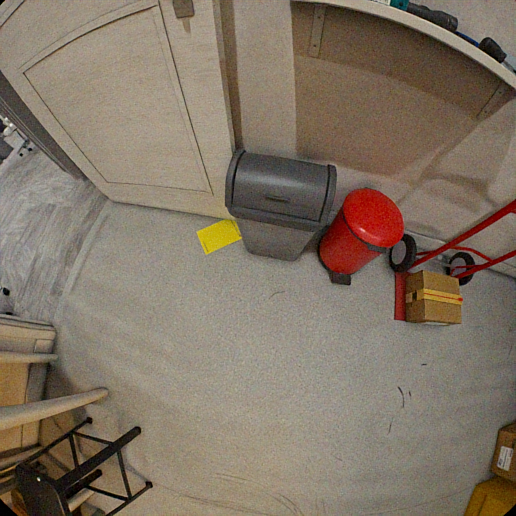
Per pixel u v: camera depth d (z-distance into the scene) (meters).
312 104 0.474
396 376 0.700
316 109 0.486
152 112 0.474
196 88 0.397
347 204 0.623
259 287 0.882
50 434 0.500
